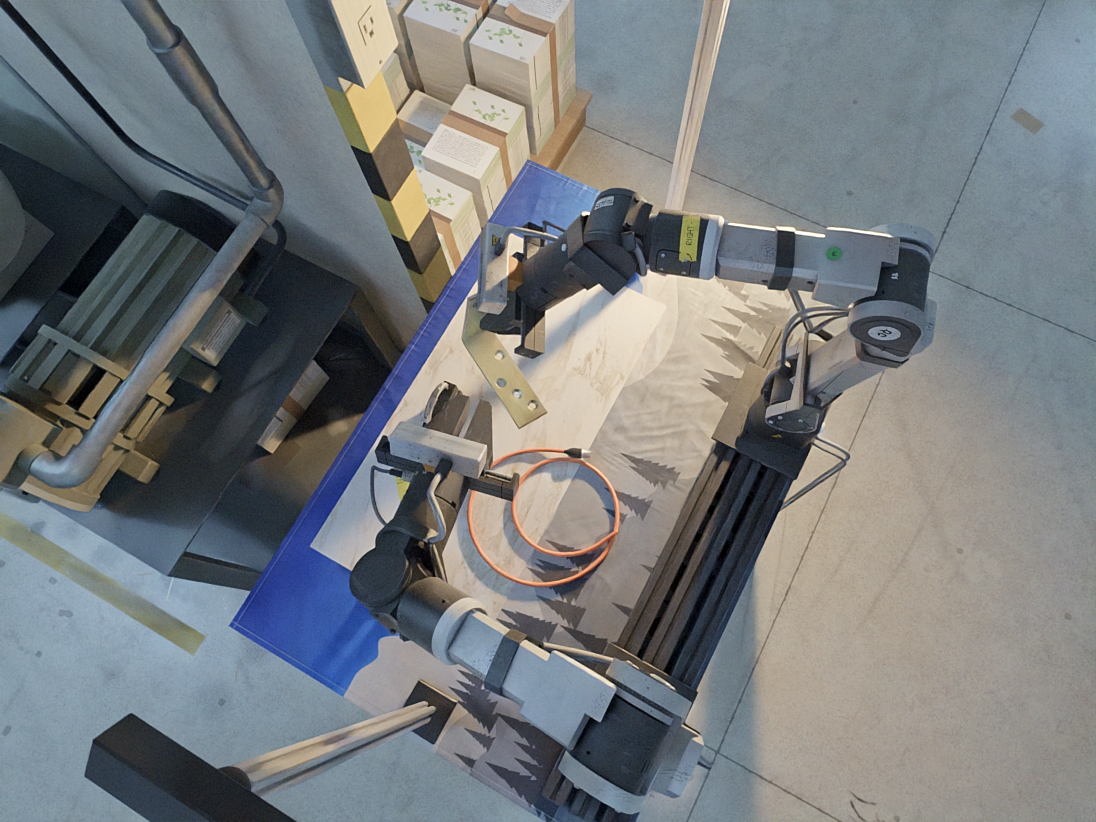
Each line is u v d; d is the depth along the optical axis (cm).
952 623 168.6
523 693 57.6
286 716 167.9
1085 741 160.5
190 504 131.8
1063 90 209.3
